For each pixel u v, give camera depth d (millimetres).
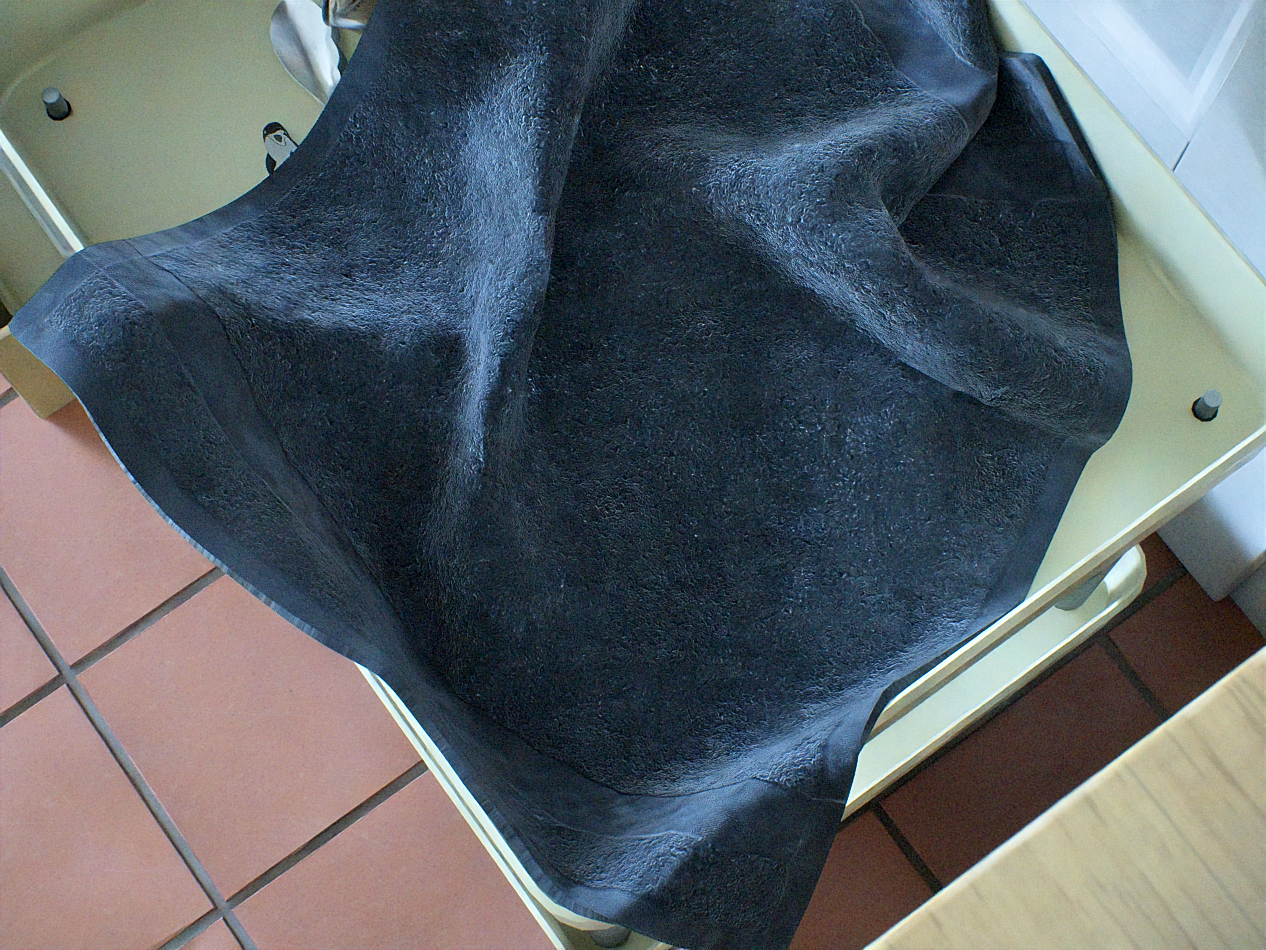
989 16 882
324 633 776
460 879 1207
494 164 863
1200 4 1001
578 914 762
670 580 845
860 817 1213
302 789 1221
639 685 832
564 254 877
